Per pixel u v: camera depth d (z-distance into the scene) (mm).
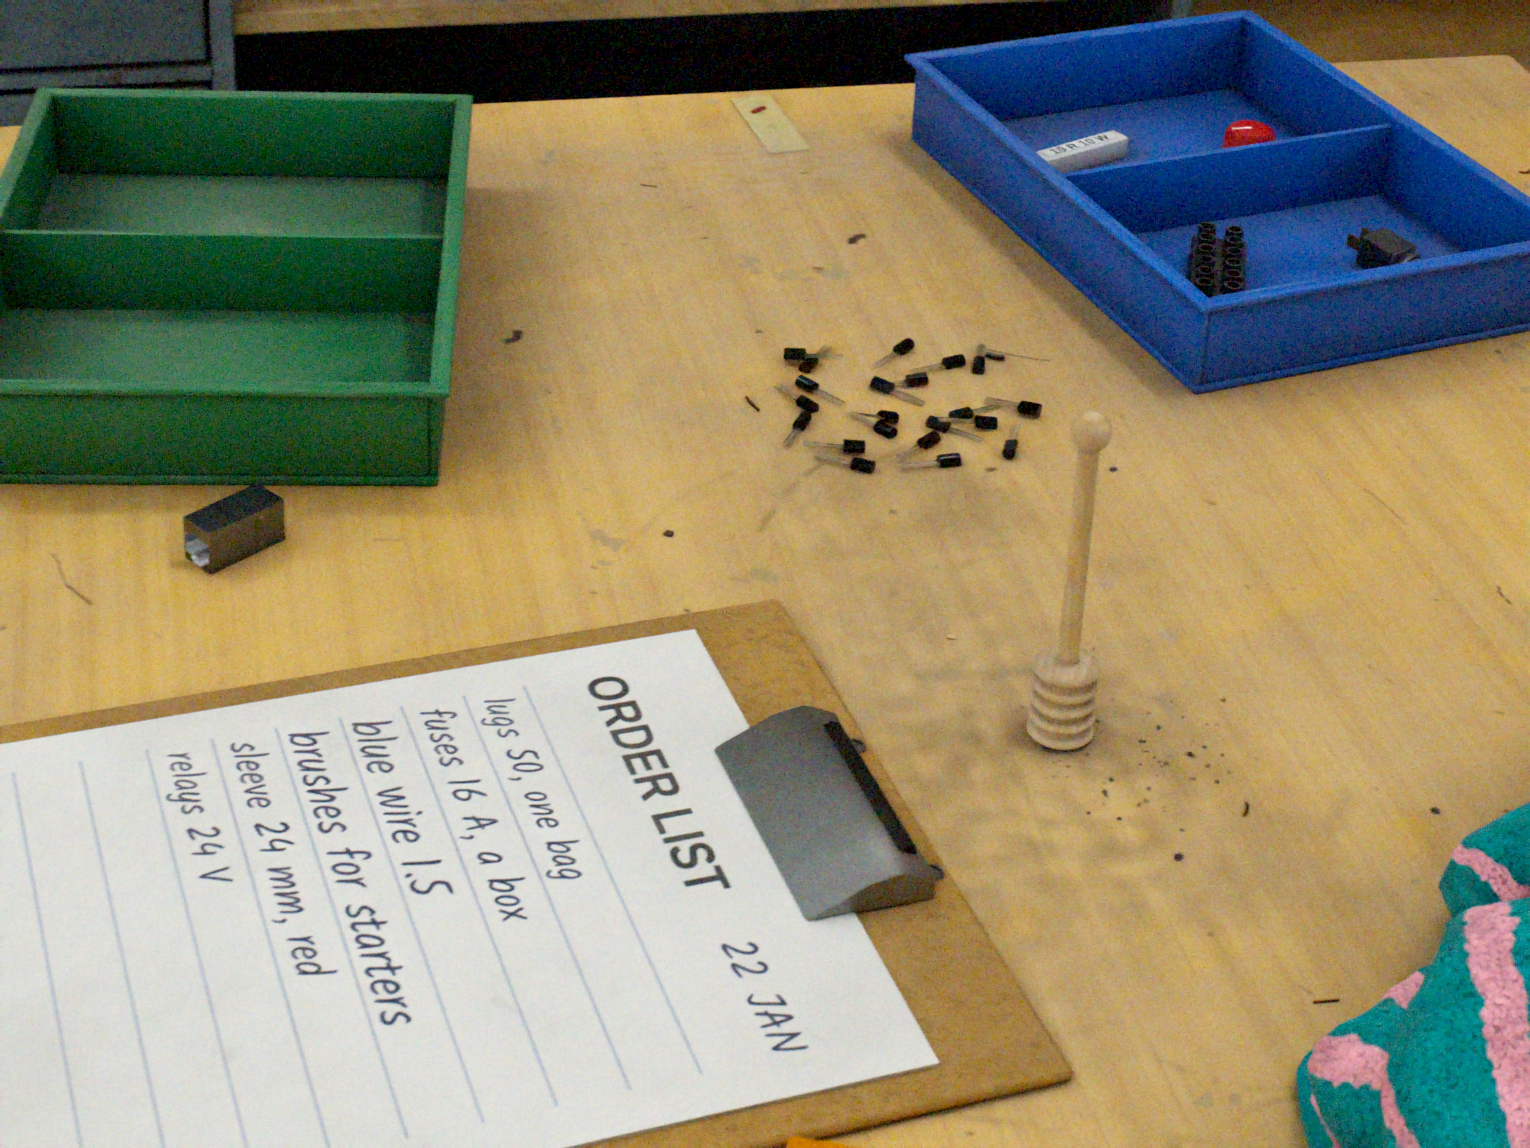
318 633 887
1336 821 826
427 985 737
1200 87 1300
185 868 775
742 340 1074
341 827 794
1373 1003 756
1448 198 1169
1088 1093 720
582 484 975
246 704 843
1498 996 669
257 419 952
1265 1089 725
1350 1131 687
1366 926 784
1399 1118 661
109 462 956
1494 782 846
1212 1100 720
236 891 767
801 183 1203
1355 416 1043
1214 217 1178
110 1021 720
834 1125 701
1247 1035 742
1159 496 986
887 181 1208
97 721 834
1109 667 891
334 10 2458
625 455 993
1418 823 827
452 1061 712
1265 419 1038
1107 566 943
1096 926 779
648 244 1143
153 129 1162
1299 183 1190
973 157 1194
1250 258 1149
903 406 1034
